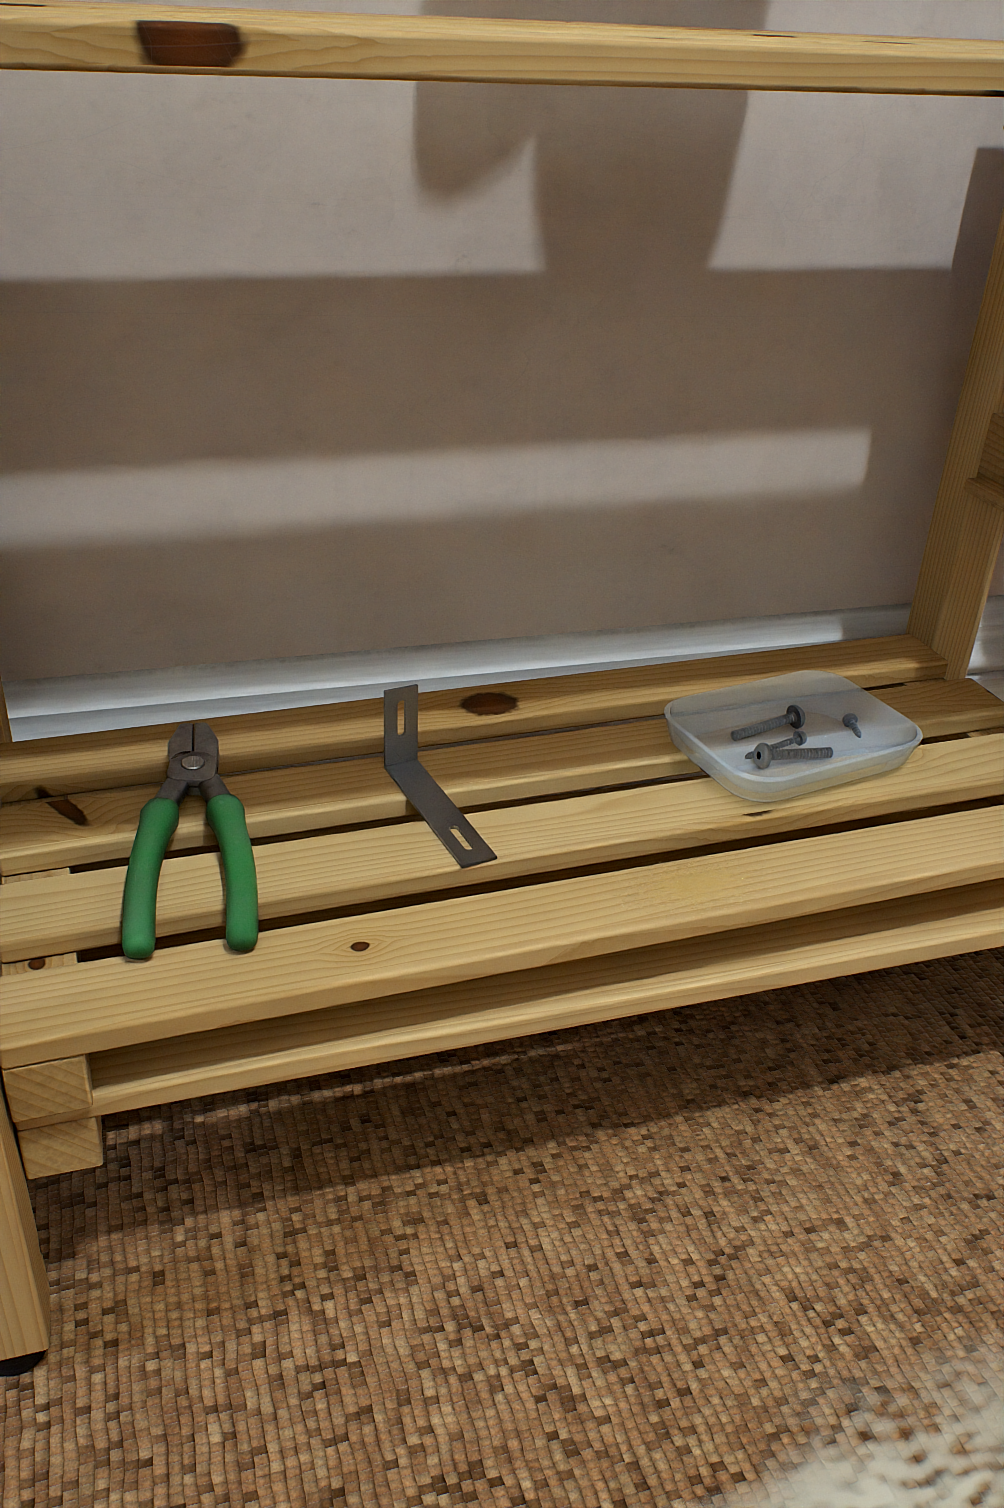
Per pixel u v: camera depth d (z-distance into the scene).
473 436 0.711
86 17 0.326
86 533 0.675
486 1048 0.715
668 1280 0.591
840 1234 0.619
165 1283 0.576
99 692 0.715
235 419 0.668
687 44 0.365
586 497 0.752
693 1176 0.645
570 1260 0.598
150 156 0.594
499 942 0.527
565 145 0.646
